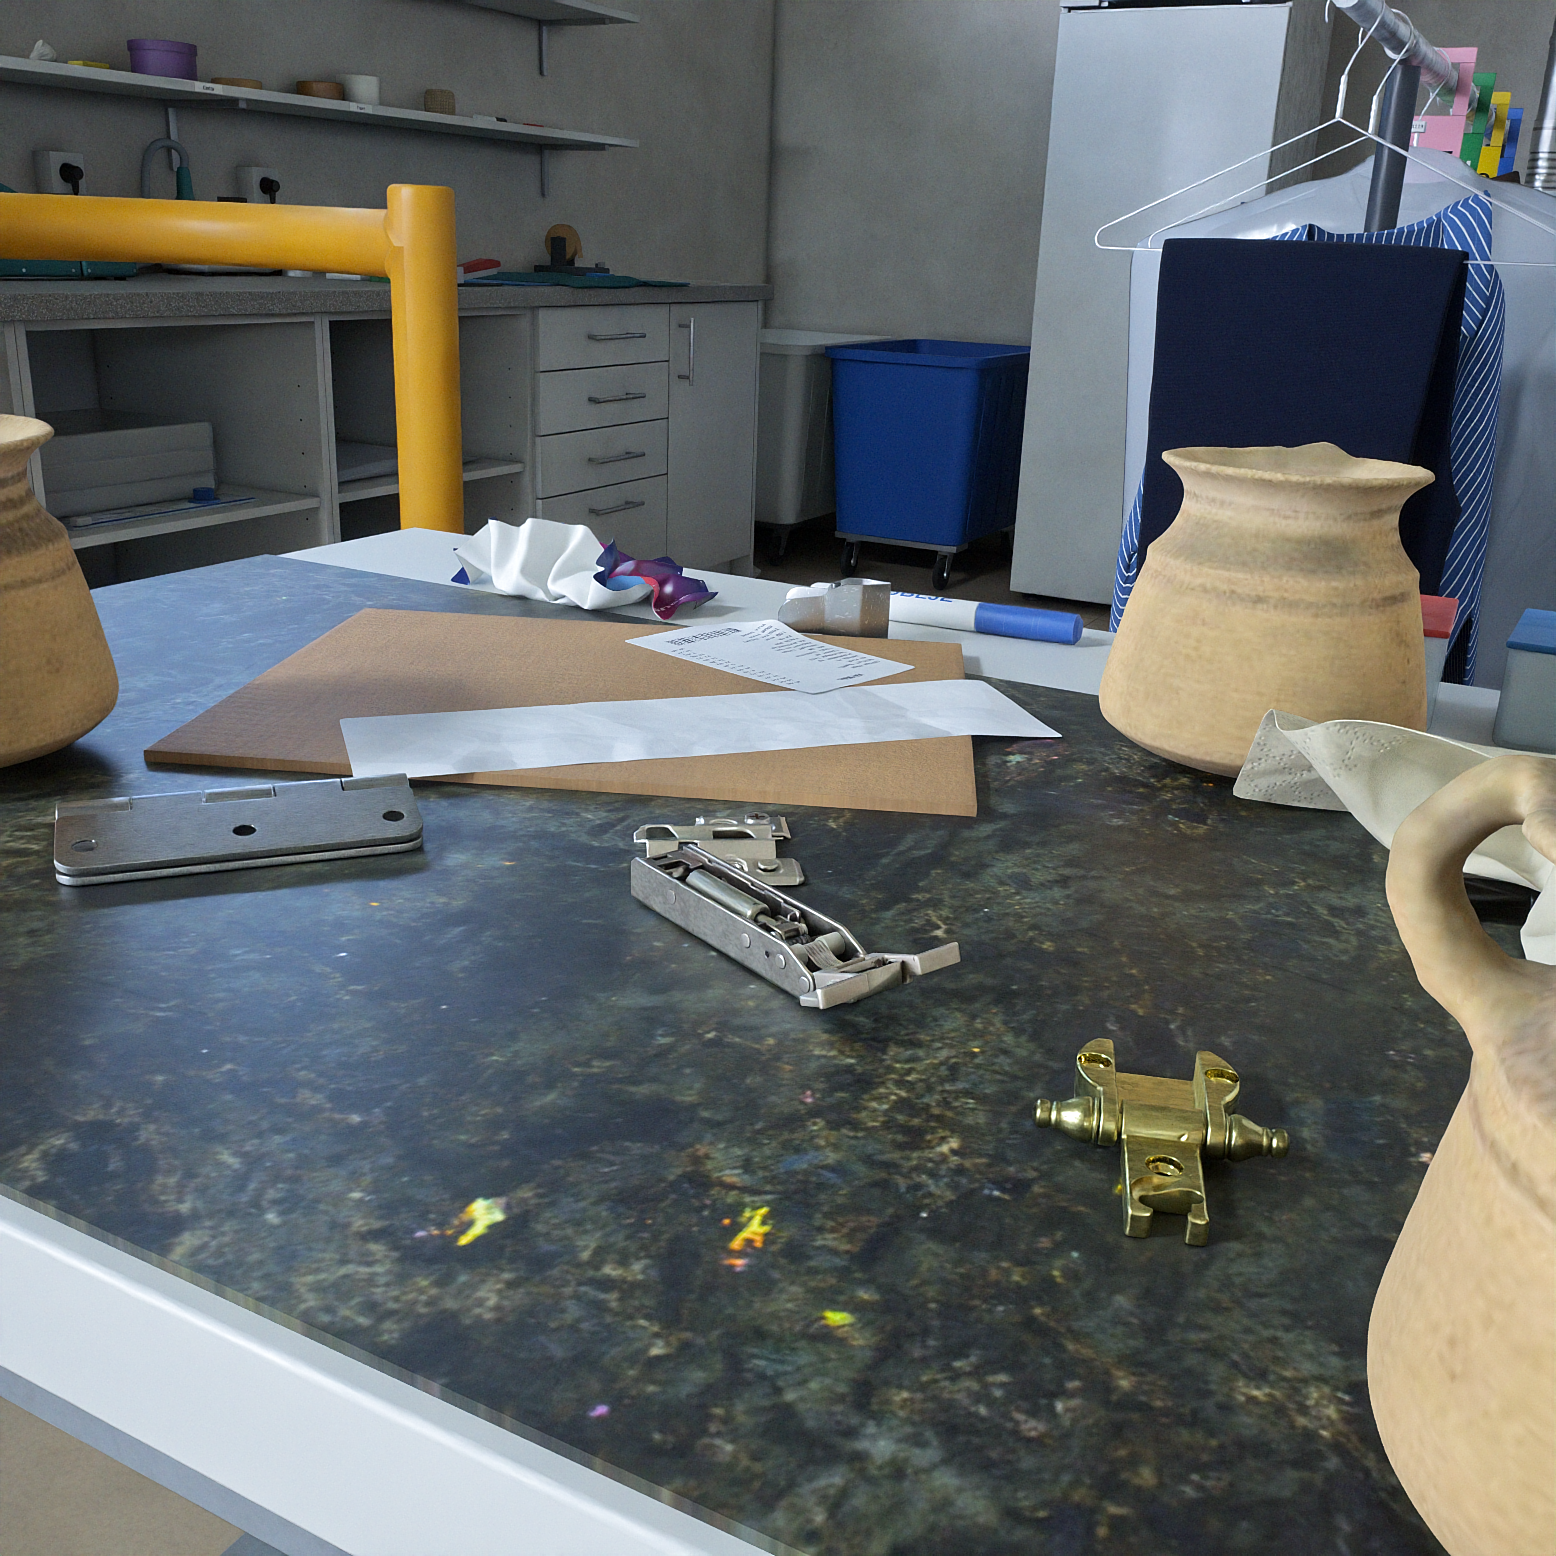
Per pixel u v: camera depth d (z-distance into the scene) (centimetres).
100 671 51.0
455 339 188.8
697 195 512.8
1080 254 435.2
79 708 49.7
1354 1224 29.5
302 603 74.3
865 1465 23.2
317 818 45.3
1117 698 54.3
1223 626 50.9
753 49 526.5
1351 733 43.1
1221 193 413.3
